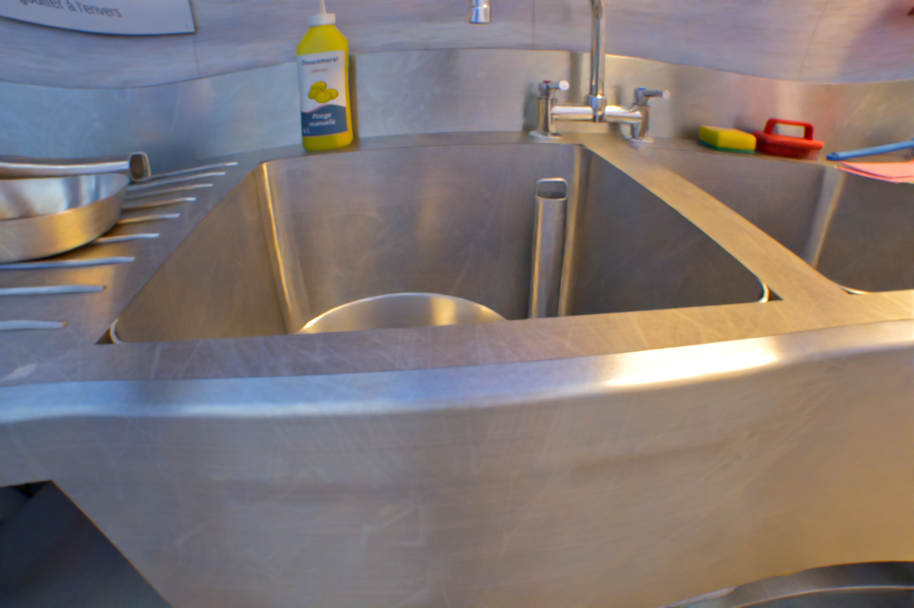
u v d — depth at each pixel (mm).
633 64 775
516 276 847
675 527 345
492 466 244
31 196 496
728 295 396
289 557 307
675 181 578
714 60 805
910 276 677
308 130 703
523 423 230
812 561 459
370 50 747
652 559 371
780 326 288
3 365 248
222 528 284
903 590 745
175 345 272
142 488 257
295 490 266
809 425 305
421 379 231
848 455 341
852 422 315
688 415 245
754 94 816
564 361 242
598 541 335
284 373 252
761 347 248
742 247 402
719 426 255
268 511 276
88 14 638
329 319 639
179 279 415
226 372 251
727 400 244
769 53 803
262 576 322
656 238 530
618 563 363
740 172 790
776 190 815
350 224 766
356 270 806
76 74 685
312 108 683
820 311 305
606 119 763
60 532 679
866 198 743
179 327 409
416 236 790
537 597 378
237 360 261
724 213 481
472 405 221
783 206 835
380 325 691
